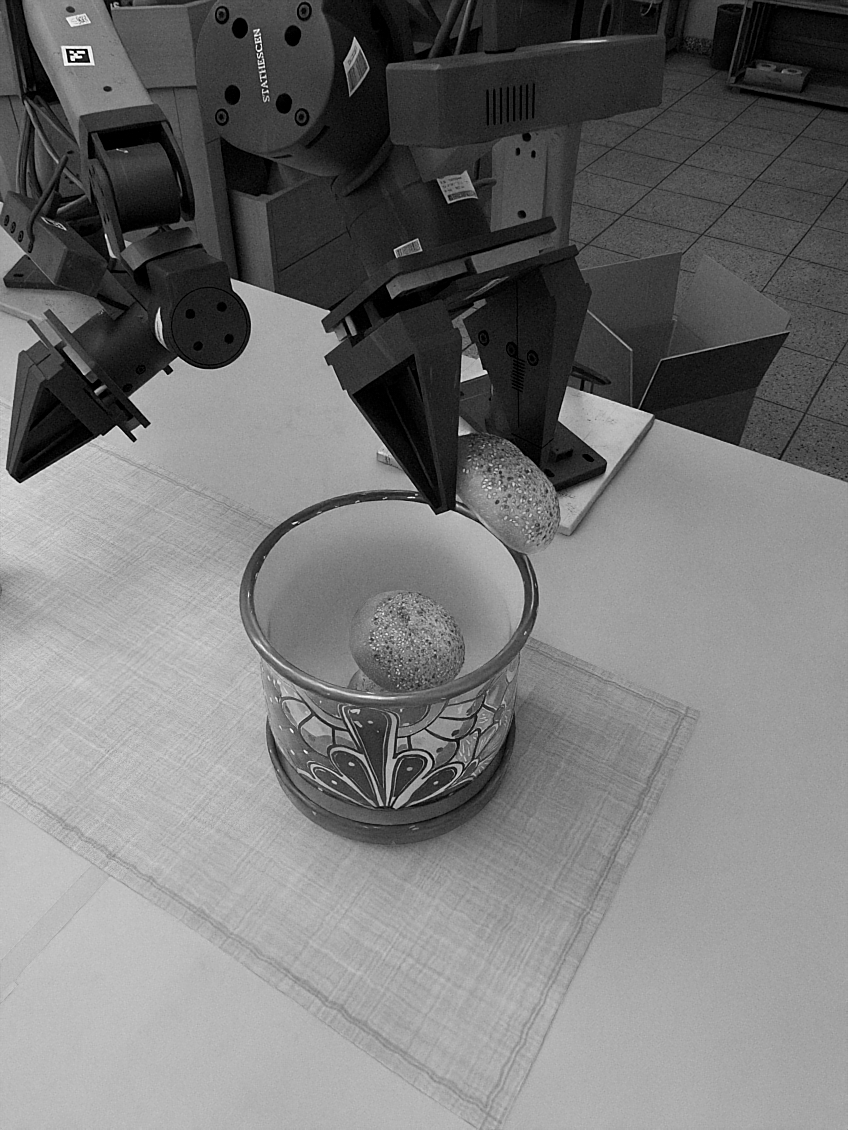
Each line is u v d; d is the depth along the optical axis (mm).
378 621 554
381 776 531
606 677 690
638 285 1970
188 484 851
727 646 716
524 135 654
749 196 3356
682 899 564
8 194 642
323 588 626
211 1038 501
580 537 807
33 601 739
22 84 764
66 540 793
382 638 547
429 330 382
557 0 577
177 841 586
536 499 431
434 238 398
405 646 546
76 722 652
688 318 2016
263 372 997
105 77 675
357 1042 499
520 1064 493
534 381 451
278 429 920
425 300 409
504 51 325
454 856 581
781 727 660
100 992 518
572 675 691
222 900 557
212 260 617
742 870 578
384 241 404
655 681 689
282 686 518
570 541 803
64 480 853
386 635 548
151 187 639
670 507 839
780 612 744
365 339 401
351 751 519
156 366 694
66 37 686
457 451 422
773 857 585
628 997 520
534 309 432
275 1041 500
